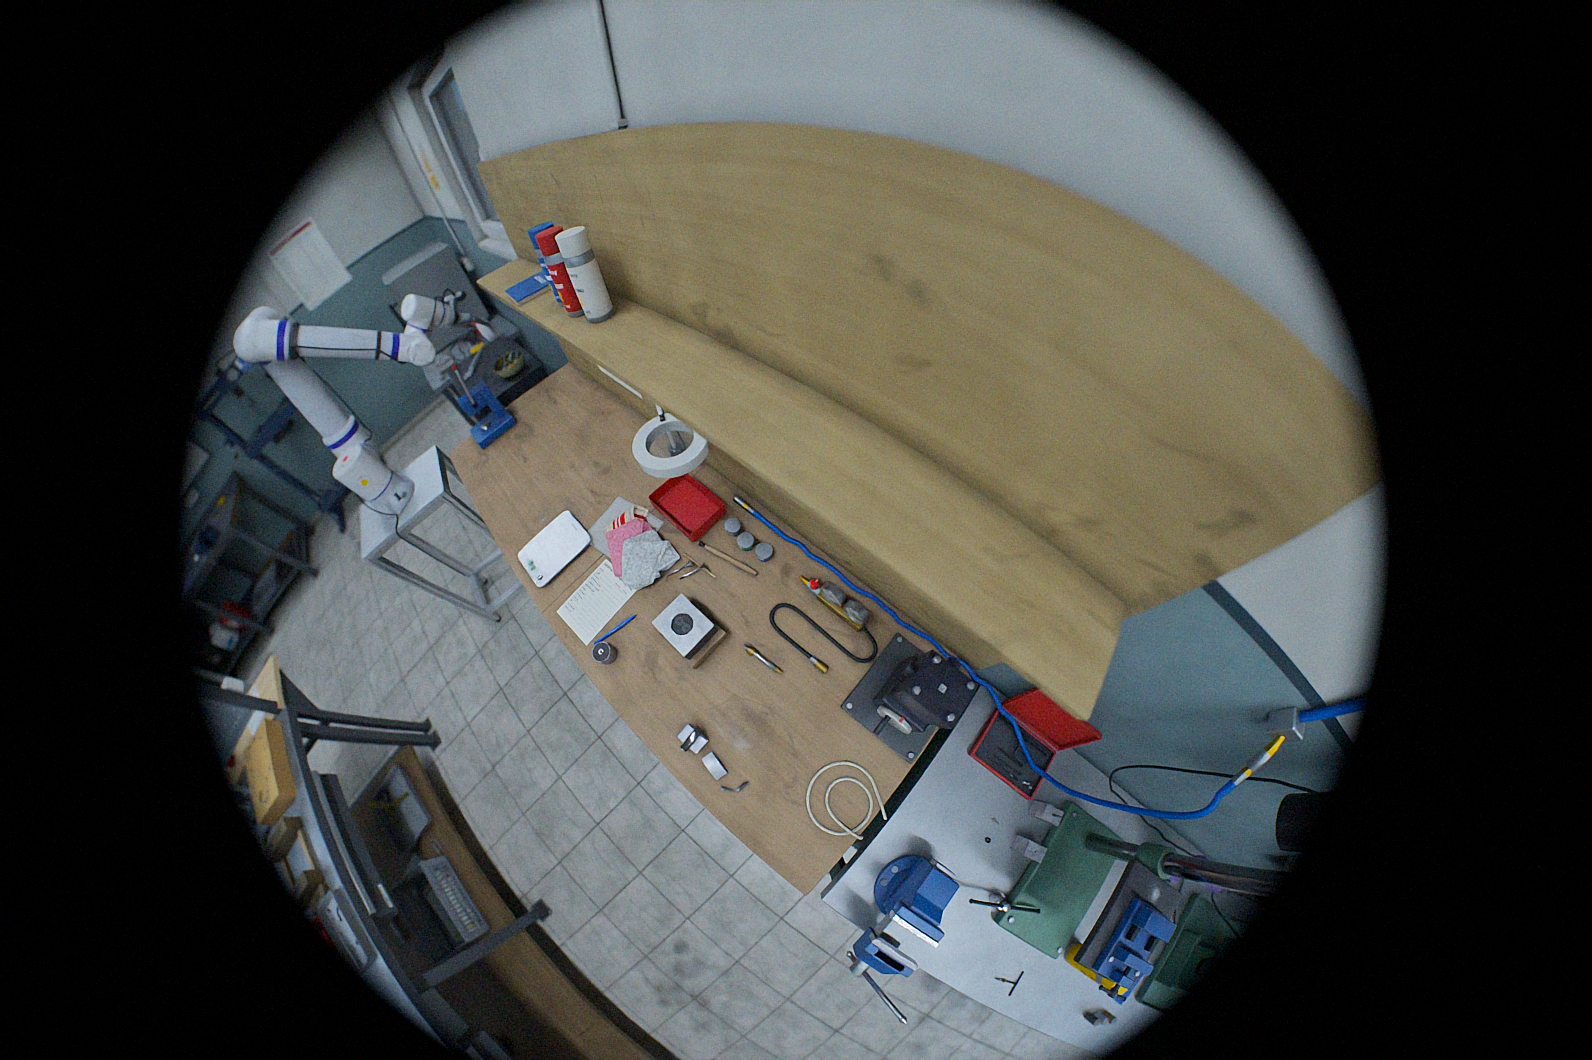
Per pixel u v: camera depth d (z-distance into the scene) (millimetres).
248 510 1515
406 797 1141
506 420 1240
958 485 483
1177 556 302
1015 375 328
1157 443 258
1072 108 141
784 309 481
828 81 228
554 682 1672
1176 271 161
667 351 627
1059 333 266
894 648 879
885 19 153
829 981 1050
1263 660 280
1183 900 519
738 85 271
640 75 303
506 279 889
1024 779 758
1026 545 440
